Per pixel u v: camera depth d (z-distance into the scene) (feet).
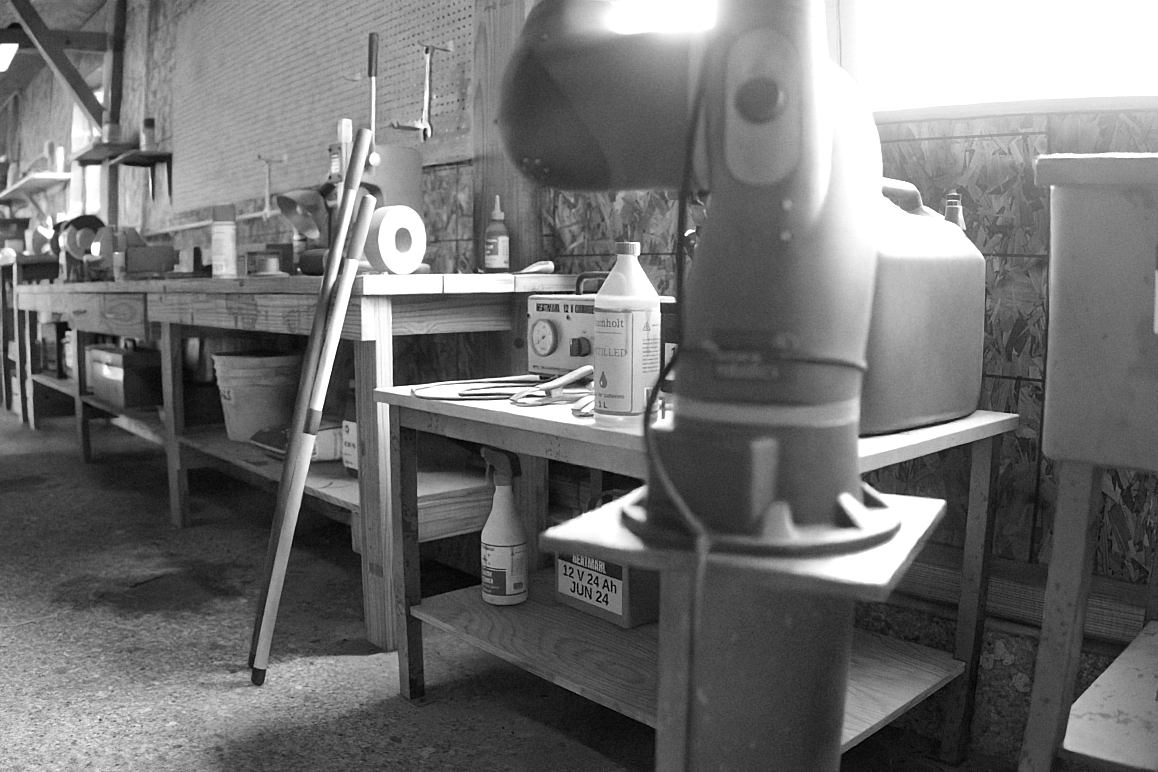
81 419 12.483
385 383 6.257
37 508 10.019
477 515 7.242
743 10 2.077
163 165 14.541
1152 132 4.231
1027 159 4.786
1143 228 2.377
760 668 2.138
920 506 2.428
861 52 5.901
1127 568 4.531
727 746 2.182
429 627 6.939
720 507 2.108
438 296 6.820
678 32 2.392
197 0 13.243
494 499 5.673
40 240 16.221
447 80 8.433
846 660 2.257
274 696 5.639
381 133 9.317
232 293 7.624
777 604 2.118
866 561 1.957
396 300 6.588
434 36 8.538
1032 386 4.897
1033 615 4.700
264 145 11.382
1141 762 2.556
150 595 7.371
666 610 2.303
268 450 7.998
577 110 2.401
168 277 9.434
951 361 4.190
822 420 2.104
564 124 2.421
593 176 2.508
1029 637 4.603
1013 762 4.675
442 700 5.694
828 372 2.096
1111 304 2.474
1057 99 4.569
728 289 2.111
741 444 2.058
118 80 16.316
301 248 10.094
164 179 14.525
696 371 2.167
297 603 7.368
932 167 5.223
